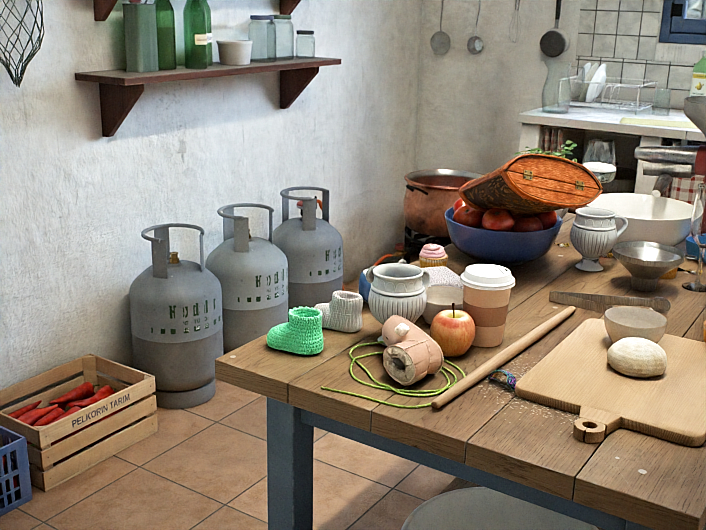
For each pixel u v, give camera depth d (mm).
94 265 2737
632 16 3641
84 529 2169
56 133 2522
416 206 3765
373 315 1418
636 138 3765
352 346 1424
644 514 1012
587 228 1800
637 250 1784
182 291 2670
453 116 4233
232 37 3081
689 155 2028
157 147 2873
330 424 1391
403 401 1236
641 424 1157
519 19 3927
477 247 1800
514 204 1730
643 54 3654
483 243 1787
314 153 3641
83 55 2552
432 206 3718
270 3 3220
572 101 3625
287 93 3343
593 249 1809
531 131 3403
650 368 1277
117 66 2666
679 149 2048
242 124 3215
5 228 2436
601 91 3779
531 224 1800
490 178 1677
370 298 1410
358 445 2601
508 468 1103
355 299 1458
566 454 1103
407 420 1181
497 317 1411
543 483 1079
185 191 3025
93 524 2190
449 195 3695
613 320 1441
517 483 1218
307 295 3283
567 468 1070
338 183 3841
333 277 3316
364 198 4053
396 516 2253
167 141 2907
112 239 2781
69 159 2578
